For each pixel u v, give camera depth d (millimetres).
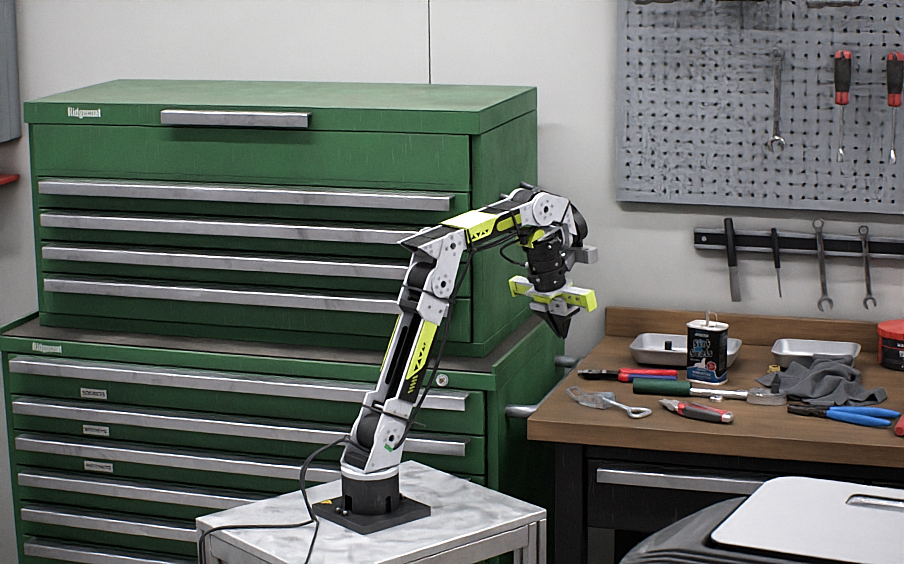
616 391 3272
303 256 3353
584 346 3721
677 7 3490
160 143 3398
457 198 3234
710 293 3613
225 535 2855
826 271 3528
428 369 3244
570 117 3627
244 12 3801
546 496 3606
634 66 3543
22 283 4118
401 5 3689
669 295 3641
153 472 3469
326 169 3302
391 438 2901
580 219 3103
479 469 3250
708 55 3491
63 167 3476
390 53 3719
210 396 3392
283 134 3314
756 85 3474
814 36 3418
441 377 3226
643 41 3526
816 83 3436
